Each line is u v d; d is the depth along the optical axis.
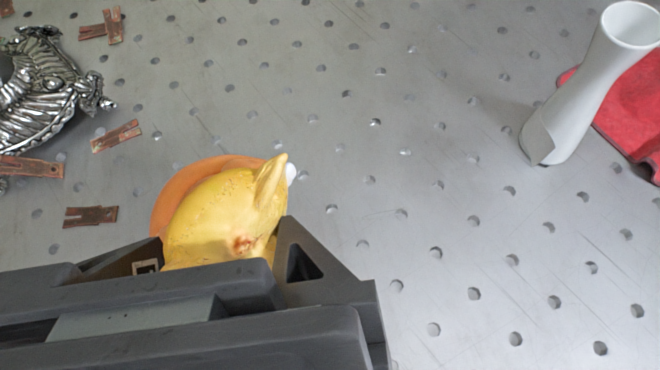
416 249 0.406
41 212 0.462
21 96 0.449
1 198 0.463
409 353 0.369
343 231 0.419
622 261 0.387
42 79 0.457
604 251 0.392
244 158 0.244
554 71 0.477
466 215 0.416
